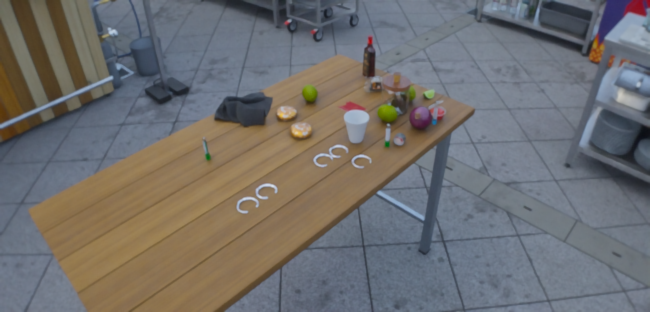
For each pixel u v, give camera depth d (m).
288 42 4.099
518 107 3.158
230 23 4.539
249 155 1.420
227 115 1.601
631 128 2.313
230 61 3.801
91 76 3.161
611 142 2.372
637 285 1.899
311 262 2.076
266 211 1.219
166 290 1.008
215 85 3.460
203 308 0.971
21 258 2.066
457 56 3.838
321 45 4.033
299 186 1.299
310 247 2.150
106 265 1.064
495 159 2.676
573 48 4.035
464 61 3.761
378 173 1.342
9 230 2.219
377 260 2.080
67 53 2.947
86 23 2.961
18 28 2.624
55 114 3.063
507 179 2.526
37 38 2.745
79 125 3.045
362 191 1.279
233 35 4.272
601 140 2.416
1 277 1.966
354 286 1.965
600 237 2.148
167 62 3.827
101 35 3.229
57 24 2.808
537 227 2.224
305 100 1.687
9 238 2.172
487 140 2.833
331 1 4.125
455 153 2.727
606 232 2.173
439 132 1.510
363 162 1.385
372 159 1.396
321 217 1.199
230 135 1.510
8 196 2.440
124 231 1.157
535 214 2.295
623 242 2.113
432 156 2.706
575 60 3.820
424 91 1.735
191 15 4.786
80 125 3.045
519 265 2.031
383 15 4.653
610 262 2.016
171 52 3.997
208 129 1.542
